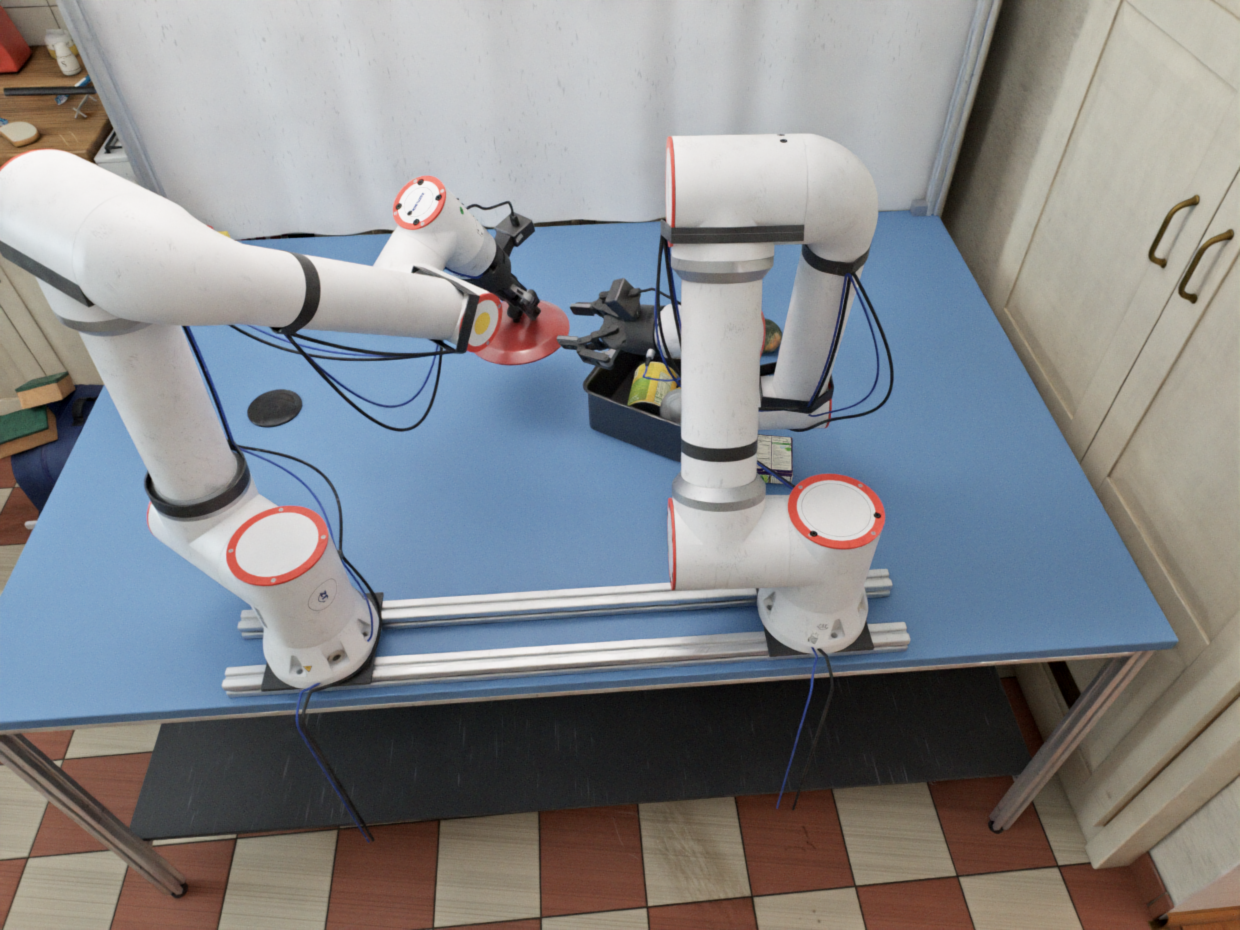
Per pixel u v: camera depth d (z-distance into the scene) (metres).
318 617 1.075
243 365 1.633
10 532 2.325
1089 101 1.545
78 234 0.759
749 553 1.056
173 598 1.285
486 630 1.245
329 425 1.525
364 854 1.764
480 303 1.104
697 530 1.053
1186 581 1.377
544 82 1.730
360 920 1.682
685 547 1.054
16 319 2.253
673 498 1.082
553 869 1.743
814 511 1.070
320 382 1.600
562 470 1.451
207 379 1.073
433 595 1.286
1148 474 1.450
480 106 1.744
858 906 1.694
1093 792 1.677
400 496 1.415
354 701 1.183
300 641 1.092
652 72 1.721
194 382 0.972
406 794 1.617
